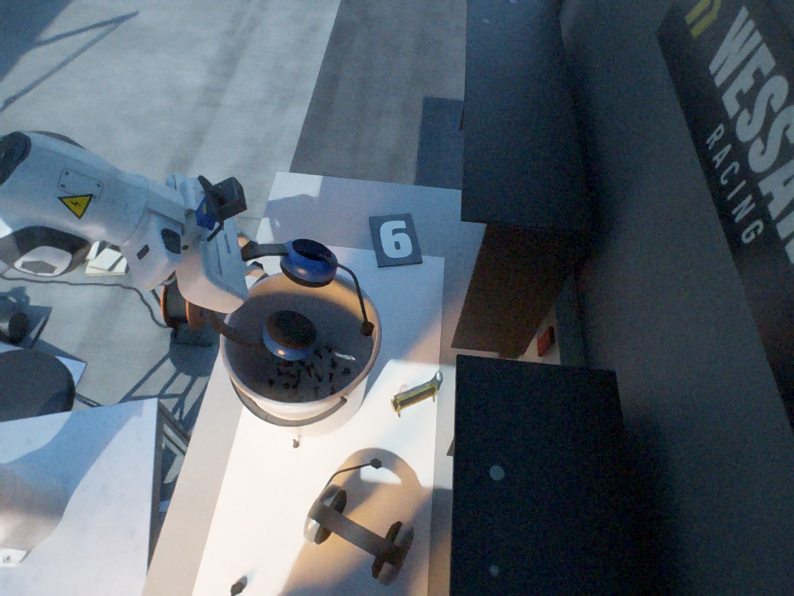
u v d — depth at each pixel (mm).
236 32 3603
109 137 2947
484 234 591
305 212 1372
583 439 438
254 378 1029
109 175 544
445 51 3601
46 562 931
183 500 960
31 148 494
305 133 3050
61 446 1046
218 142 2969
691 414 408
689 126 456
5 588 906
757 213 355
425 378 1121
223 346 868
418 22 3794
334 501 882
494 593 371
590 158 708
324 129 3078
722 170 400
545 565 383
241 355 958
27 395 1341
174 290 2070
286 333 795
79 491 1001
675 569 408
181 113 3094
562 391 462
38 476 963
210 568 900
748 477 337
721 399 373
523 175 616
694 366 411
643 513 466
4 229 541
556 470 423
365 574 906
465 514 400
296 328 820
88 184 525
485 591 372
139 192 569
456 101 3292
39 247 546
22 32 3476
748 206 365
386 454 1025
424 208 1402
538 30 798
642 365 498
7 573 919
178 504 956
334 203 1396
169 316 2103
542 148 645
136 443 1057
